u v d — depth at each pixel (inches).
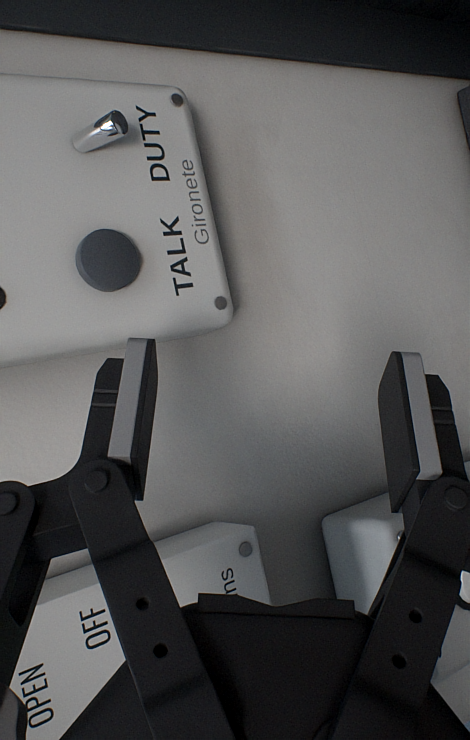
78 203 10.12
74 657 9.19
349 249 14.89
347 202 15.06
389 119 16.20
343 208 14.97
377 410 14.66
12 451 10.44
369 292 15.03
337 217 14.83
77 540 5.90
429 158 16.80
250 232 13.49
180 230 11.01
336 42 15.31
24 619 5.69
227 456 12.48
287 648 4.95
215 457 12.34
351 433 14.17
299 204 14.29
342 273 14.67
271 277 13.62
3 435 10.40
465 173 17.49
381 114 16.08
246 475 12.64
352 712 4.40
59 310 9.73
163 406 11.92
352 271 14.84
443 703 4.83
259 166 13.86
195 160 11.39
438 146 17.05
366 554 12.18
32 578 5.91
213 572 10.50
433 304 16.11
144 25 12.61
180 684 4.53
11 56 11.33
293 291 13.87
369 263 15.16
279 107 14.38
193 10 13.27
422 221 16.32
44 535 5.63
